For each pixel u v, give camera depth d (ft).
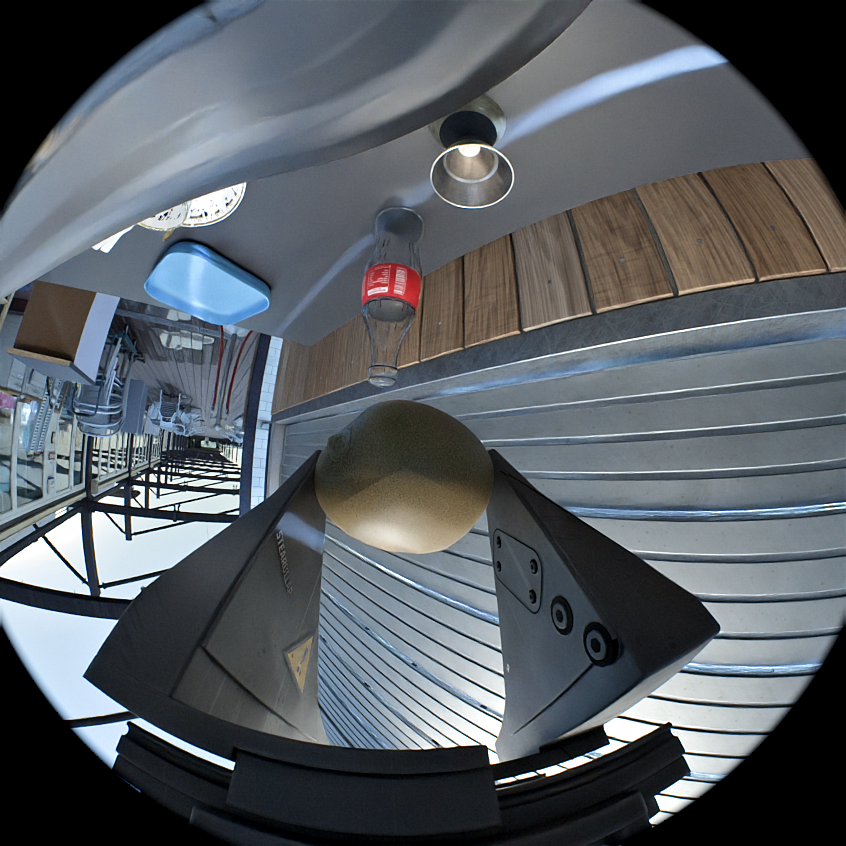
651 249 0.745
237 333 7.442
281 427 4.220
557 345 1.047
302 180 0.624
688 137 0.288
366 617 1.926
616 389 1.017
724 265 0.538
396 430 0.208
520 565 0.210
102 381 5.384
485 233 0.855
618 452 0.980
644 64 0.171
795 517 0.385
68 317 2.054
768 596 0.387
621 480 0.953
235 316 1.379
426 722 1.268
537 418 1.279
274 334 1.741
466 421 1.595
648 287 0.763
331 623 2.279
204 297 1.196
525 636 0.185
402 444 0.204
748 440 0.591
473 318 1.377
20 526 3.463
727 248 0.518
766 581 0.410
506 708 0.192
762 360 0.556
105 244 0.597
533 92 0.339
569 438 1.159
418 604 1.556
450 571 1.466
